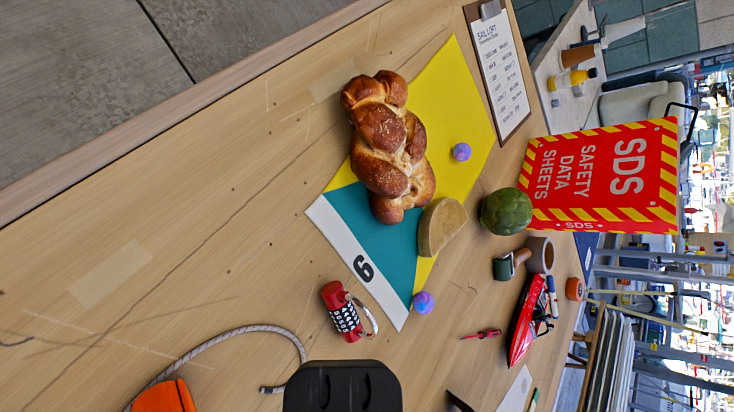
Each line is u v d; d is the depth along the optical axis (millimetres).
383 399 126
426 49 603
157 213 309
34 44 814
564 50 1104
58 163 263
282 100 402
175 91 1031
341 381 127
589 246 1292
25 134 800
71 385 263
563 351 1056
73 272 267
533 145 889
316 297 426
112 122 920
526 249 826
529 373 870
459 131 668
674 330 5961
